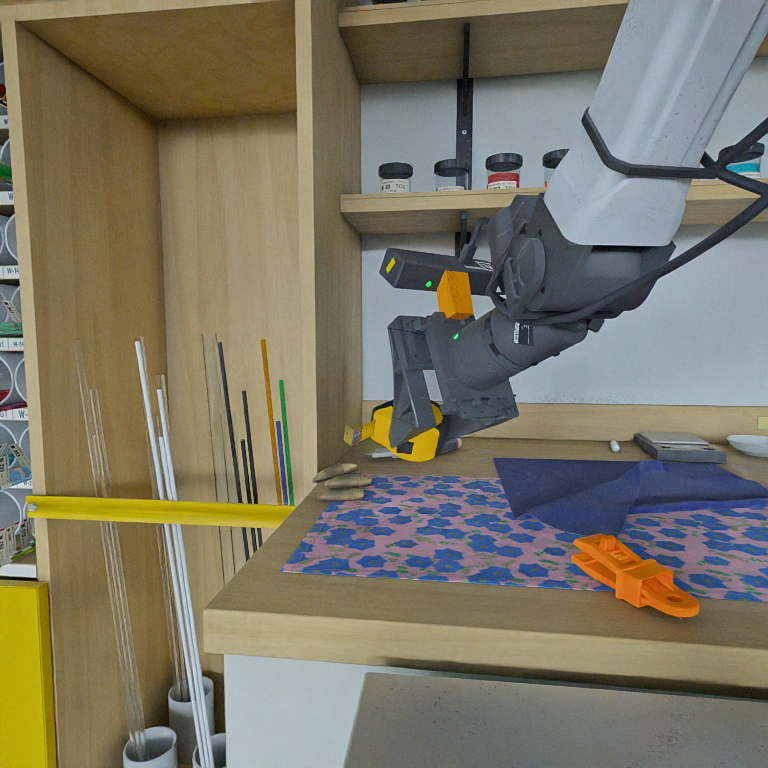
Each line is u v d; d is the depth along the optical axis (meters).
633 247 0.332
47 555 0.711
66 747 0.750
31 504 0.692
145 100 0.873
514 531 0.490
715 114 0.265
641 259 0.332
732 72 0.252
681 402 0.903
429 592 0.378
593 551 0.390
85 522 0.779
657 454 0.755
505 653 0.332
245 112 0.919
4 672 0.712
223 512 0.661
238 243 0.955
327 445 0.701
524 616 0.347
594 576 0.391
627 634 0.327
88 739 0.794
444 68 0.854
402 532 0.488
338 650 0.346
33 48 0.679
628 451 0.821
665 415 0.883
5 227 0.760
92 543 0.795
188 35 0.683
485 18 0.719
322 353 0.670
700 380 0.895
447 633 0.336
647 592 0.353
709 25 0.234
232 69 0.770
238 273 0.960
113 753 0.853
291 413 0.970
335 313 0.739
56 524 0.723
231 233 0.955
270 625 0.351
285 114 0.923
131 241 0.881
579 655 0.326
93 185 0.789
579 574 0.404
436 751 0.260
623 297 0.345
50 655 0.720
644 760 0.255
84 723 0.785
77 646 0.767
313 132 0.618
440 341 0.478
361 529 0.495
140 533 0.915
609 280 0.333
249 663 0.383
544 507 0.519
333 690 0.376
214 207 0.954
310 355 0.639
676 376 0.900
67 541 0.744
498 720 0.281
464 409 0.472
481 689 0.305
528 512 0.506
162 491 0.691
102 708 0.824
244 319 0.966
